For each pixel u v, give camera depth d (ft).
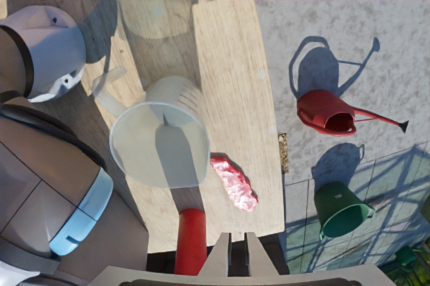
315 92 3.413
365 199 5.214
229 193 1.162
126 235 1.119
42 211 0.386
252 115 0.946
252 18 0.724
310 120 3.207
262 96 0.897
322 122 3.002
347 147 4.195
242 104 0.917
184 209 1.277
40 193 0.386
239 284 0.226
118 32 0.740
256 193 1.210
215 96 0.897
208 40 0.771
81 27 0.715
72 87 0.815
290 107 3.704
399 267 7.967
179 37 0.762
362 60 3.170
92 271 0.749
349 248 6.778
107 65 0.809
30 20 0.530
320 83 3.444
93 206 0.468
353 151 4.258
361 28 2.865
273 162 1.090
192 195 1.210
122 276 0.243
